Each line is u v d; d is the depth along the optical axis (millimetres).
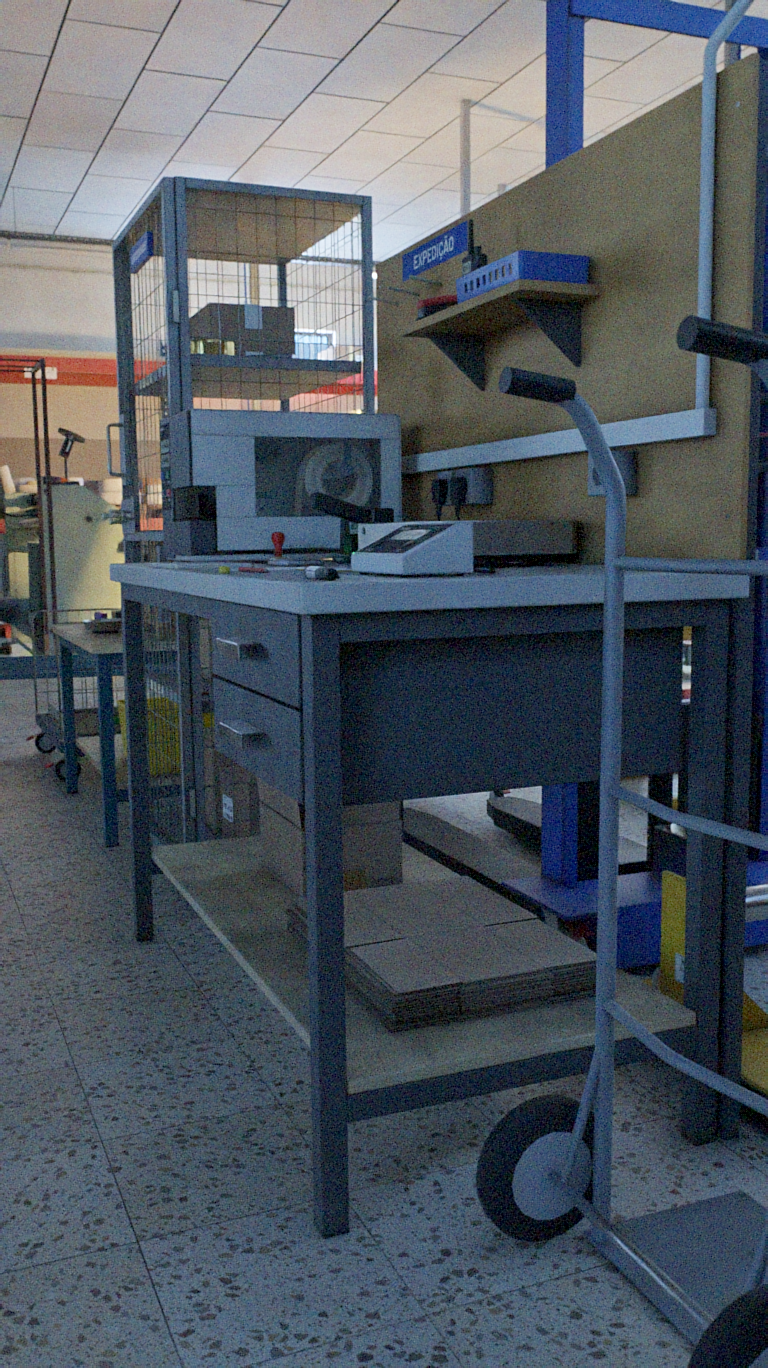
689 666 8498
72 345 12821
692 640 1802
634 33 7549
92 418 12987
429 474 2726
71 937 2892
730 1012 1862
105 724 3678
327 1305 1499
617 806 1530
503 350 2371
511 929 2056
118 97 8533
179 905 3132
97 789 4589
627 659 1770
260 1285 1540
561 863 2649
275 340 3256
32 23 7294
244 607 1795
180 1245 1629
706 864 1817
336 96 8566
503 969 1874
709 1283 1521
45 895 3234
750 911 2054
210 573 1940
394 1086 1655
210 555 2532
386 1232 1654
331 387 13855
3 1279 1559
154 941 2856
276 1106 2023
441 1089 1683
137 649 2769
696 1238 1618
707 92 1725
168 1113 2003
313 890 1584
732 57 6904
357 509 2442
